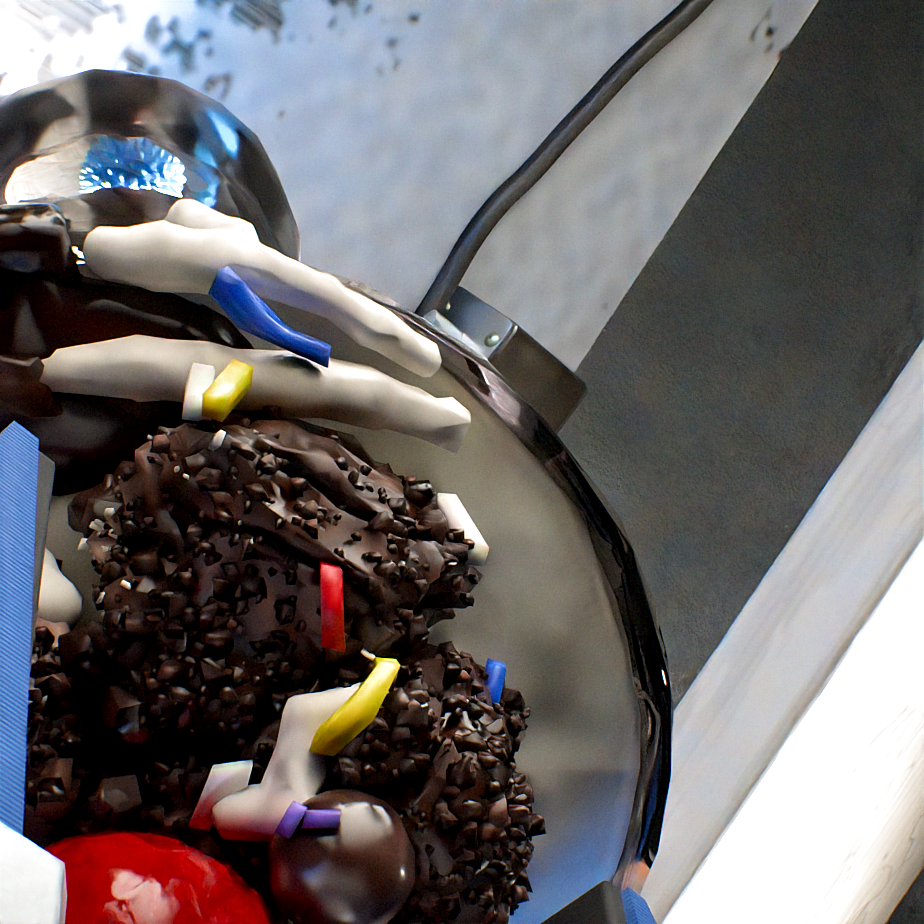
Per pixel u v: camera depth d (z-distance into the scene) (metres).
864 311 1.285
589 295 0.741
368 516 0.148
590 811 0.174
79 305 0.153
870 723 0.702
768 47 0.740
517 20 0.659
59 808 0.141
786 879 0.717
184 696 0.144
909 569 0.671
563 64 0.681
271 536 0.144
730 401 1.278
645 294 1.256
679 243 1.255
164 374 0.151
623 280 0.749
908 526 0.669
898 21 1.254
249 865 0.159
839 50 1.245
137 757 0.146
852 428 1.309
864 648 0.677
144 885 0.133
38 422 0.153
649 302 1.257
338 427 0.159
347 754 0.143
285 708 0.143
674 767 0.689
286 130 0.622
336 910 0.136
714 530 1.285
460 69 0.654
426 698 0.145
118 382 0.151
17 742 0.114
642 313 1.258
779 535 1.307
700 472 1.279
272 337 0.151
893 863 0.762
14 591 0.124
